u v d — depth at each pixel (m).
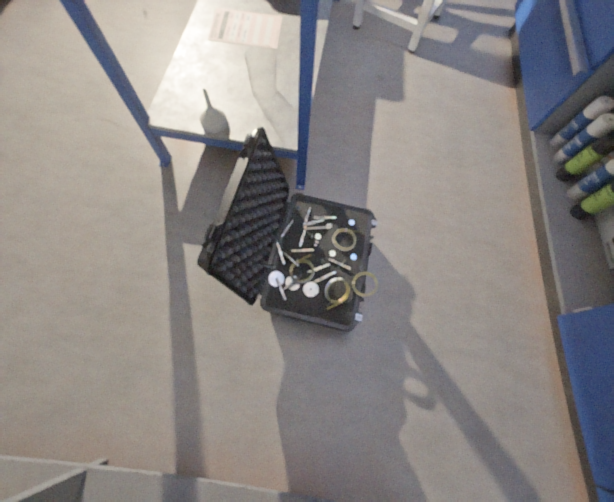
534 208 1.344
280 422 0.988
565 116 1.309
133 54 1.600
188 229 1.236
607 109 1.180
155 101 1.203
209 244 0.722
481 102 1.610
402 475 0.954
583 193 1.221
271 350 1.071
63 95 1.465
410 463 0.967
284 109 1.229
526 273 1.244
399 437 0.992
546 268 1.225
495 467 0.979
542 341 1.140
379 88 1.615
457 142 1.498
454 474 0.965
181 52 1.316
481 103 1.607
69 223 1.217
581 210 1.193
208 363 1.044
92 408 0.979
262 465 0.942
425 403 1.035
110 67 0.957
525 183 1.420
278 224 1.096
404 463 0.966
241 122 1.189
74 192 1.271
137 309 1.101
